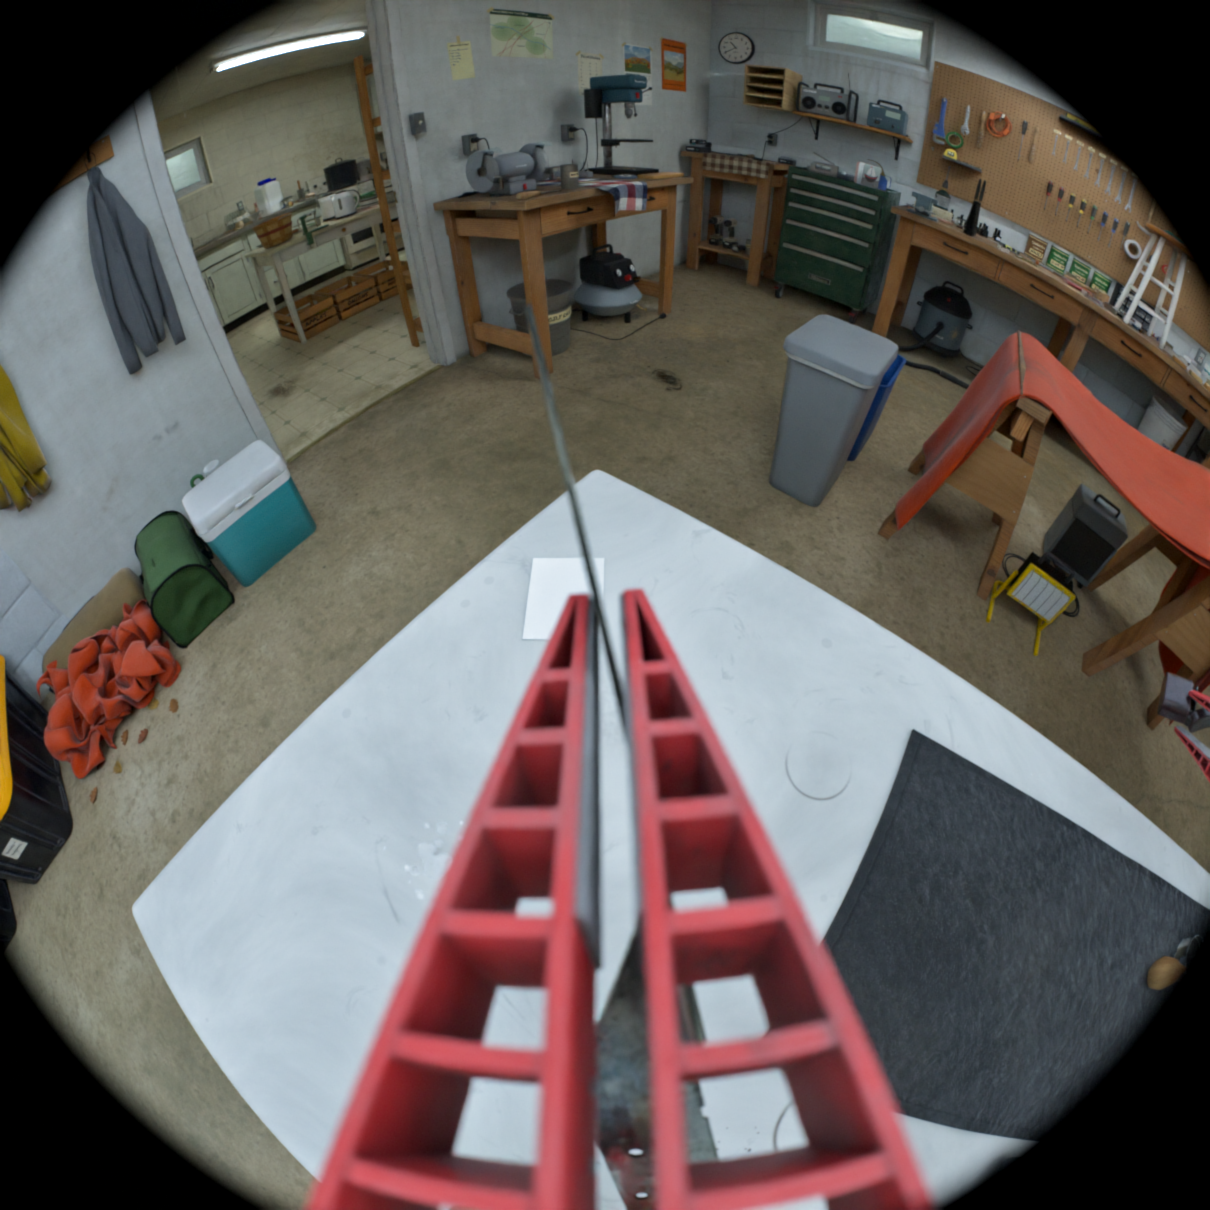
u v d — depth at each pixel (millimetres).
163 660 1228
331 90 2594
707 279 3039
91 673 1132
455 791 385
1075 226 1365
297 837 355
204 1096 545
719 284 2977
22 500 855
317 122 2783
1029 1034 208
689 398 2022
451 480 1739
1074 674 1187
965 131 1428
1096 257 1389
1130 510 1701
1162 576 1427
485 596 500
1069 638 1269
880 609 1367
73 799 978
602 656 457
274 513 1435
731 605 486
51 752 918
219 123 2055
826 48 1500
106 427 1102
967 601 1375
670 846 57
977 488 1165
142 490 1348
